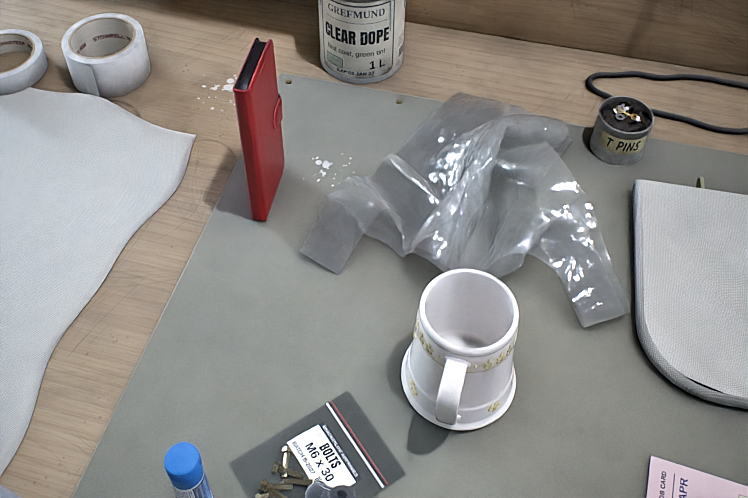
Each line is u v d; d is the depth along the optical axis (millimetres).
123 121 937
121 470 660
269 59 757
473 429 677
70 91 974
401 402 698
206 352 732
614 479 653
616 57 1008
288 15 1070
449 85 976
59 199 859
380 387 708
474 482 652
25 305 771
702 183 838
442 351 623
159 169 887
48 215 844
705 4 932
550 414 690
